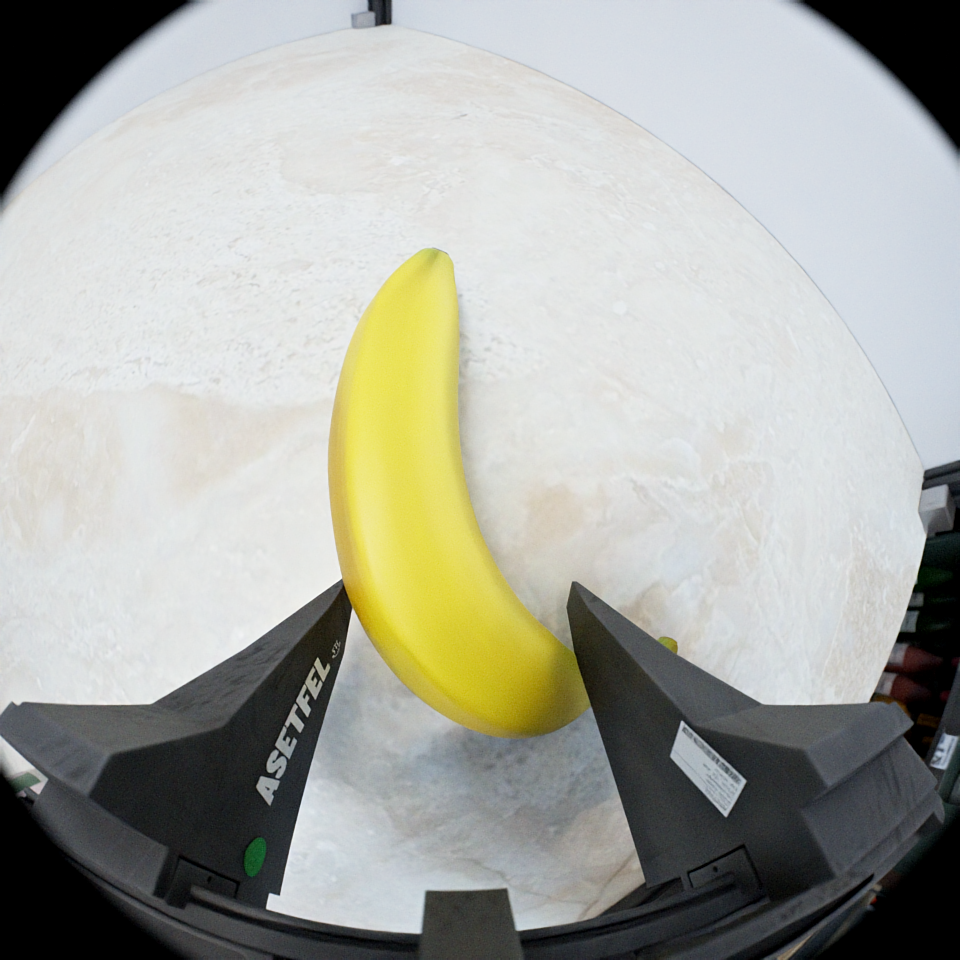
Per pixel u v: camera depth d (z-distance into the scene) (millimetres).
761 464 145
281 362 122
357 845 86
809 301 194
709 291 168
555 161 180
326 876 79
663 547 128
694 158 213
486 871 89
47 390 99
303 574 107
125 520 98
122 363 110
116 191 133
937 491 159
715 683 55
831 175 134
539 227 158
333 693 100
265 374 120
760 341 167
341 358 126
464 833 93
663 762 52
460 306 139
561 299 148
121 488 100
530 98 209
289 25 205
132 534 98
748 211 212
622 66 183
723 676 120
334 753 94
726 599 127
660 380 145
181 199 136
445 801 96
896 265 134
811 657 128
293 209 142
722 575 129
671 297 161
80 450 99
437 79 203
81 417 101
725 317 165
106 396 106
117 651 86
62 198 125
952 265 95
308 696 66
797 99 111
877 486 163
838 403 171
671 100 183
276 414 118
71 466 96
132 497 101
